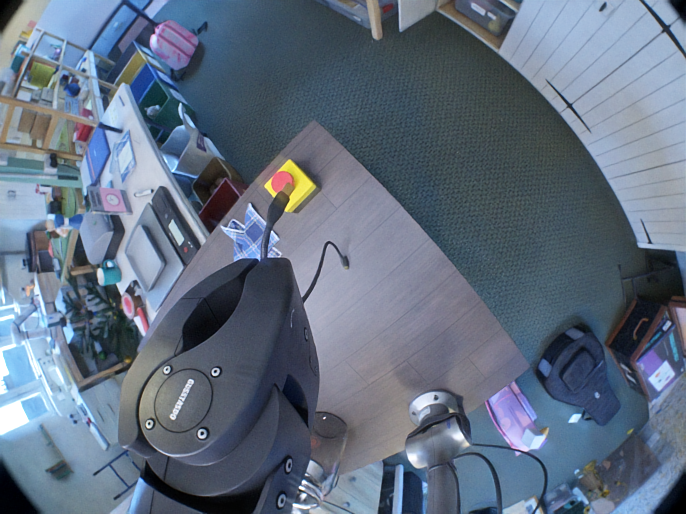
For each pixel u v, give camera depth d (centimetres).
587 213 104.5
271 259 14.6
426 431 35.0
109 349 201.8
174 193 70.3
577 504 78.6
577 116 89.8
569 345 97.8
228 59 145.3
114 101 80.0
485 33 104.4
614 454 88.8
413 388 44.5
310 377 12.4
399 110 124.8
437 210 124.4
